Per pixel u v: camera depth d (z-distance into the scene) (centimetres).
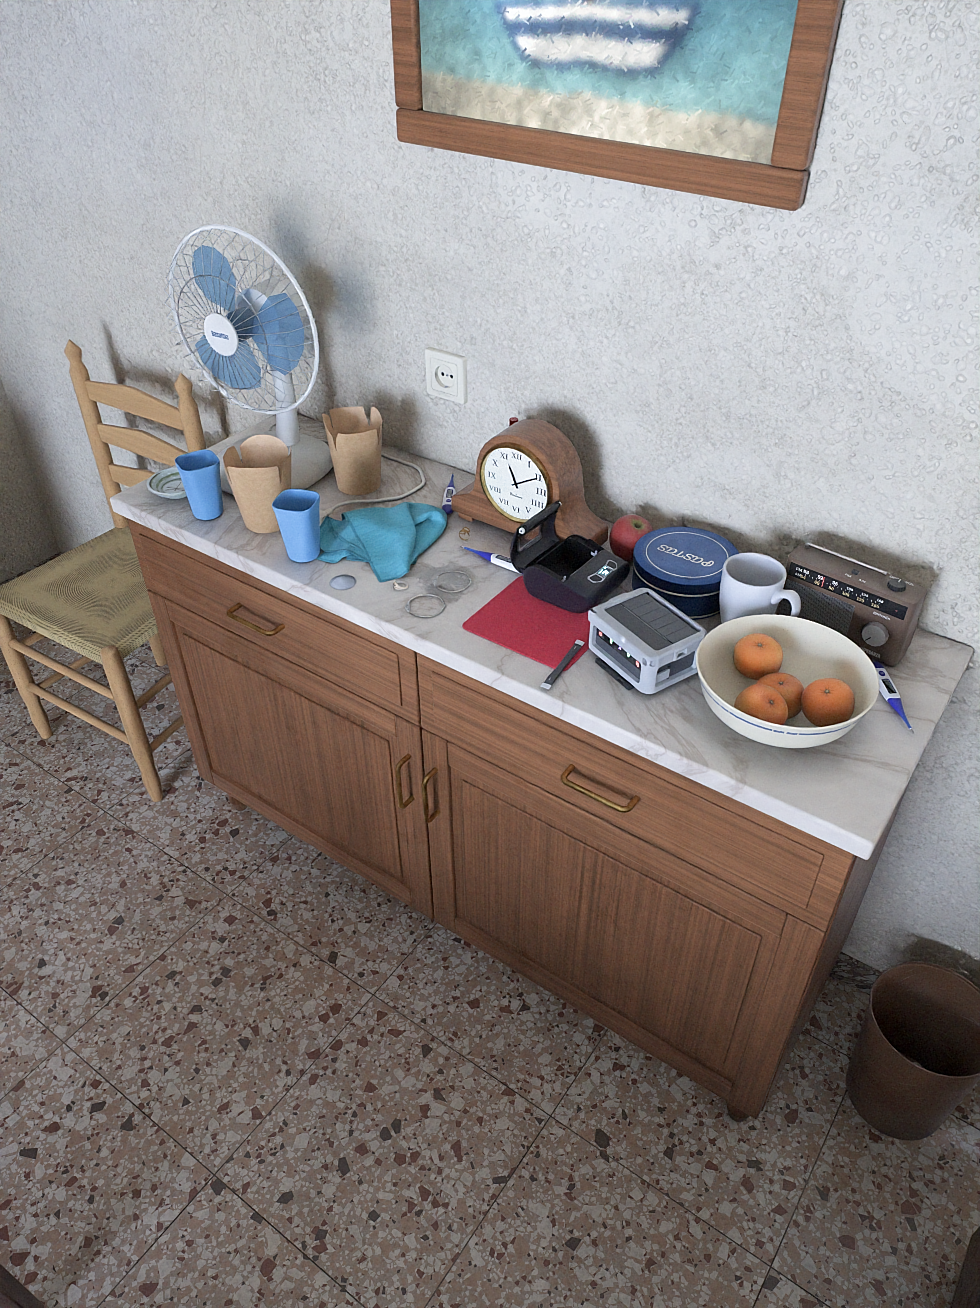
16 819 217.7
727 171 117.3
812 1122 164.7
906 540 131.8
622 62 118.9
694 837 125.0
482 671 131.2
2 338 243.8
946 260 111.1
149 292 199.5
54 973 187.4
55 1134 163.6
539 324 148.0
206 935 193.9
